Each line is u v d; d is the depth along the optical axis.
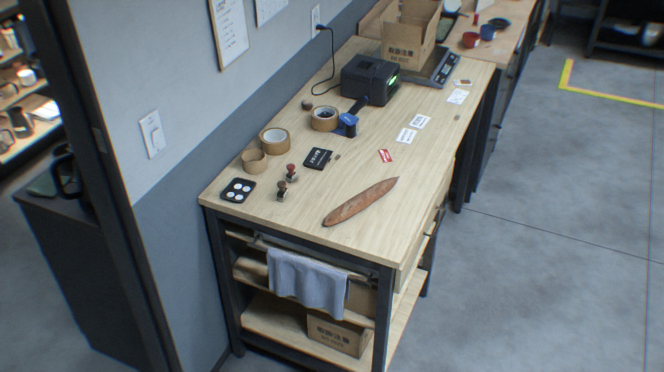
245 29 1.757
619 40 4.245
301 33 2.176
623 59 4.328
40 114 3.495
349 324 2.065
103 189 1.484
